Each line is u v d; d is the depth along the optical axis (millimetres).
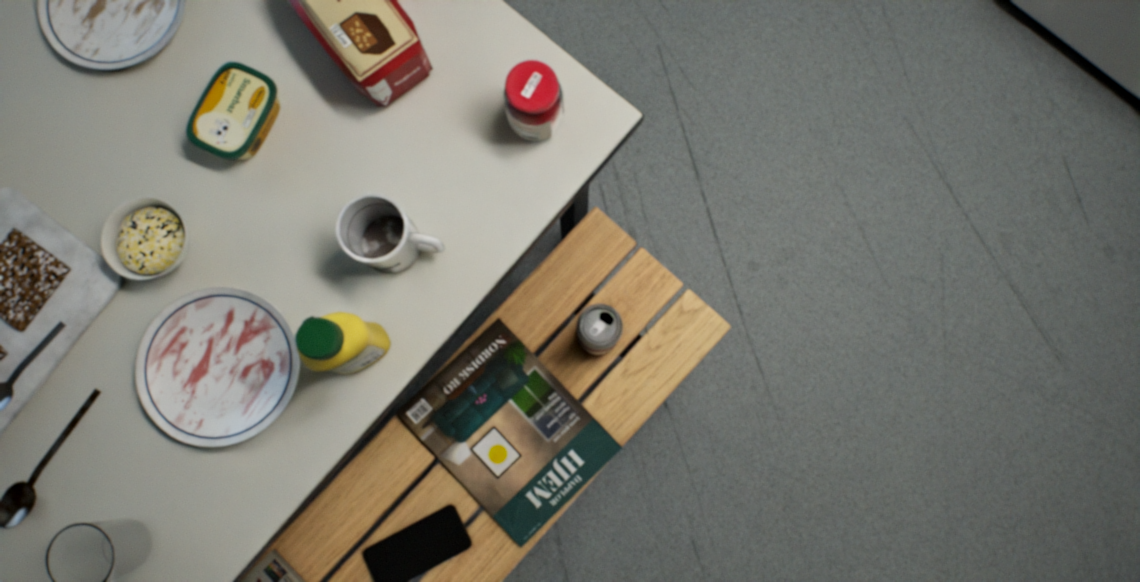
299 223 1015
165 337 984
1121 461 1694
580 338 1129
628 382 1274
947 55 1814
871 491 1689
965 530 1678
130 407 986
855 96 1803
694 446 1703
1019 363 1723
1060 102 1798
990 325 1734
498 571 1237
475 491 1245
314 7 953
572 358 1280
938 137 1789
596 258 1301
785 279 1749
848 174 1779
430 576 1237
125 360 993
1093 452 1697
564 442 1255
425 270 1006
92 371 992
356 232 979
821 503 1686
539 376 1269
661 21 1829
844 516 1683
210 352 989
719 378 1722
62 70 1043
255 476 974
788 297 1744
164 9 1043
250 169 1024
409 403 1260
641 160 1787
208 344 990
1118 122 1792
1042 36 1819
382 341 954
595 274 1298
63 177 1024
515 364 1271
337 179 1022
